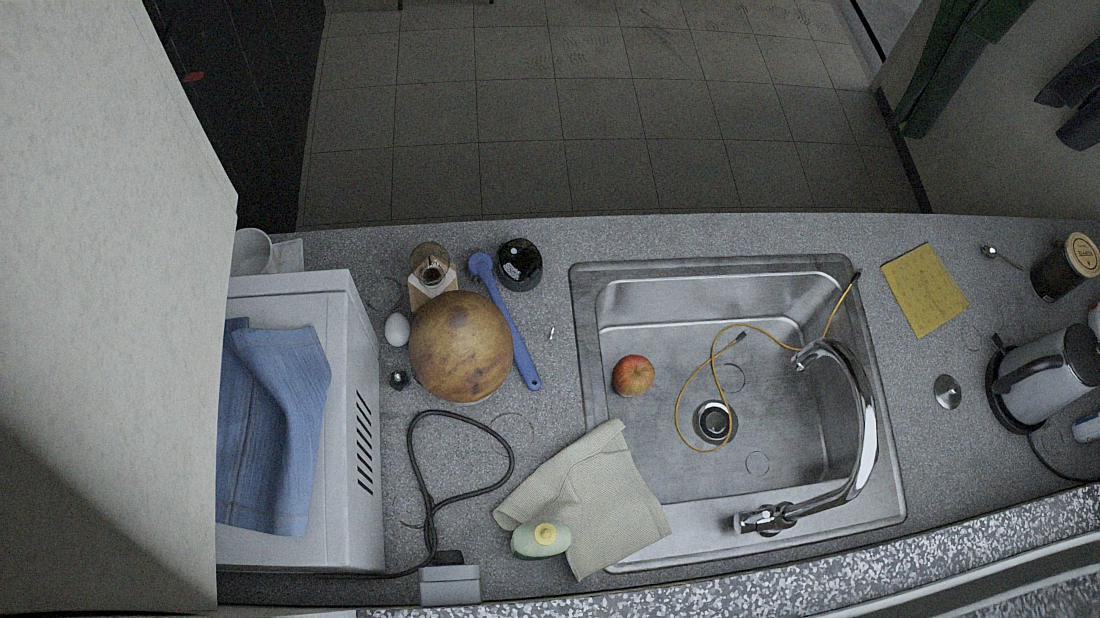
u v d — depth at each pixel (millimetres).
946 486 1035
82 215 274
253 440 717
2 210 209
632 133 2408
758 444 1220
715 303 1249
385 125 2342
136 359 331
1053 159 1625
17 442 213
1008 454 1066
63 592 229
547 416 1038
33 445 224
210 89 1289
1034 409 1014
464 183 2265
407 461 993
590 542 962
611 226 1182
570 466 991
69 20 247
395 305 1091
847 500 742
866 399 702
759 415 1243
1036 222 1300
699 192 2328
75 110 261
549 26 2604
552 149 2350
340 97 2383
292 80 1991
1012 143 1805
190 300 416
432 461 996
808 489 1018
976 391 1113
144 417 335
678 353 1281
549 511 922
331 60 2457
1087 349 916
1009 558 766
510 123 2383
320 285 805
